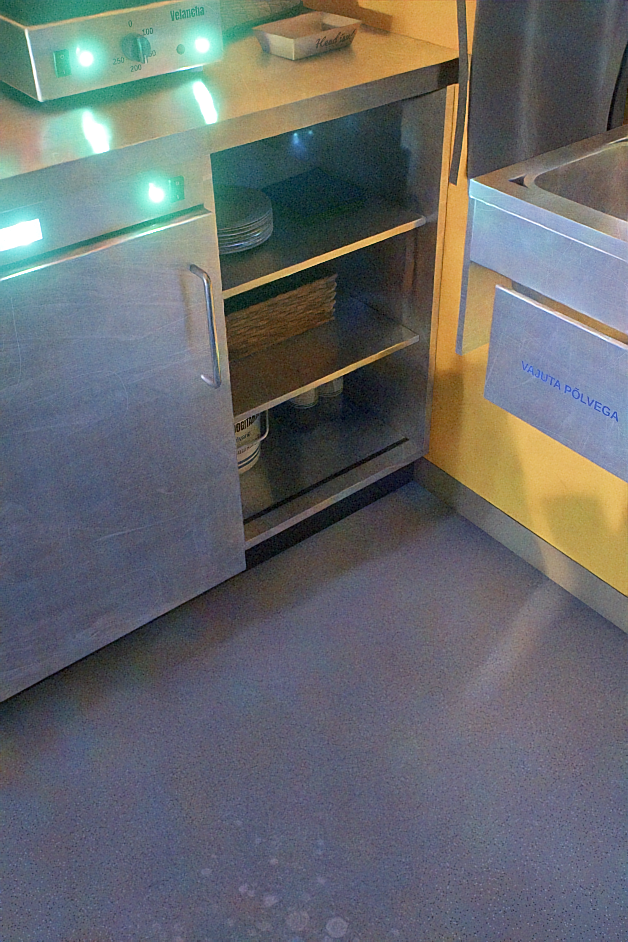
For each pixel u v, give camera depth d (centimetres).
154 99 131.5
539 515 177.6
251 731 156.0
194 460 149.1
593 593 173.6
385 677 164.2
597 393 106.9
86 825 143.2
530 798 145.3
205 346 139.0
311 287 176.7
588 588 174.2
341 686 162.9
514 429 173.4
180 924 131.1
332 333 182.2
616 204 124.4
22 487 130.8
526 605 176.8
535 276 109.5
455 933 129.4
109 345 128.3
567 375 109.5
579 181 118.2
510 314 113.0
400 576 183.5
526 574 183.2
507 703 159.3
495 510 187.1
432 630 172.4
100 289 123.1
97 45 127.1
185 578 161.7
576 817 142.6
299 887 134.9
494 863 137.2
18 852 140.0
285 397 166.4
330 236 160.6
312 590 181.0
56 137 120.1
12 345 119.1
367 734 155.0
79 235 120.1
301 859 138.3
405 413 195.5
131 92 134.2
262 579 183.6
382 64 142.5
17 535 134.4
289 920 131.3
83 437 133.2
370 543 191.0
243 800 146.0
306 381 169.2
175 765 151.2
